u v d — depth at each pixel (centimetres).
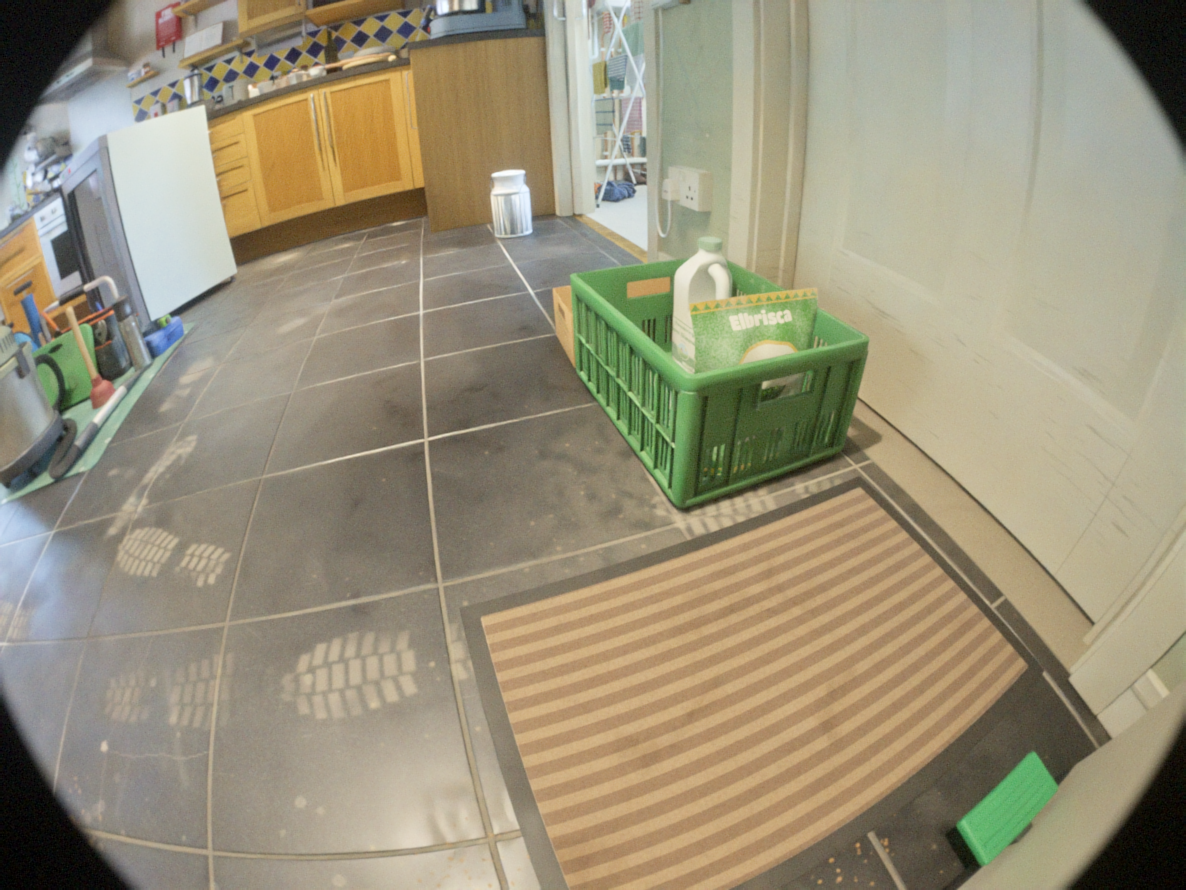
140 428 88.4
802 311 61.4
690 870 29.5
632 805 34.9
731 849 30.7
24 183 144.7
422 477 72.1
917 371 68.8
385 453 77.2
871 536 58.1
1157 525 30.5
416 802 34.9
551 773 37.5
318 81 181.0
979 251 51.4
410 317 124.5
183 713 37.7
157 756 32.2
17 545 53.3
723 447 65.9
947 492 64.0
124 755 30.6
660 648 48.1
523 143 199.4
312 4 165.9
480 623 51.5
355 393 93.6
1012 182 42.3
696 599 52.9
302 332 124.0
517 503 67.3
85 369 103.4
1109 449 37.5
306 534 62.4
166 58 163.2
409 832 32.4
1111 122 25.1
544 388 91.3
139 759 31.0
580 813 34.4
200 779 31.9
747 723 40.5
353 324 124.4
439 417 85.0
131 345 109.9
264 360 111.2
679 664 46.4
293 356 111.2
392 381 96.6
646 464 70.0
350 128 203.3
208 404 94.8
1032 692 36.3
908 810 30.5
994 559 52.6
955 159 50.2
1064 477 44.8
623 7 220.8
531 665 46.9
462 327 116.3
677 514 64.5
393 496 68.8
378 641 49.3
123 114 168.1
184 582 53.5
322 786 34.8
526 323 115.9
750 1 61.3
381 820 32.9
